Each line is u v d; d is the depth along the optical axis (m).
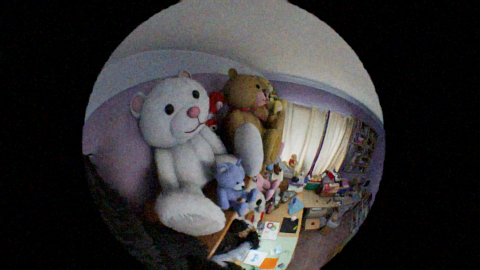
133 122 0.168
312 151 1.437
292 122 1.377
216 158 0.283
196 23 0.078
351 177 1.225
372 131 0.540
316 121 1.227
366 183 0.686
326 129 1.151
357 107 0.723
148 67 0.146
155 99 0.130
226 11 0.053
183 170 0.203
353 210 0.855
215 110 0.314
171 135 0.152
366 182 0.687
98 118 0.059
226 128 0.399
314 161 1.492
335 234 0.747
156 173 0.249
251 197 0.220
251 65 0.624
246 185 0.277
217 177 0.203
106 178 0.086
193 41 0.159
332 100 1.005
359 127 0.754
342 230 0.664
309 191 1.550
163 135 0.146
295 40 0.129
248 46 0.241
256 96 0.322
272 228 1.120
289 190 1.337
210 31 0.124
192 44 0.176
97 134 0.063
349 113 0.895
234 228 0.268
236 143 0.277
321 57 0.162
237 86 0.312
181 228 0.112
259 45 0.224
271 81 1.313
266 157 0.305
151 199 0.220
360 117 0.743
